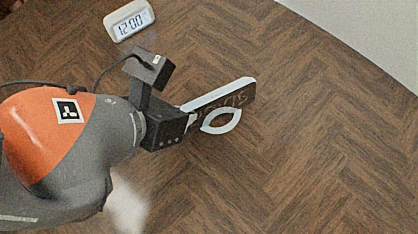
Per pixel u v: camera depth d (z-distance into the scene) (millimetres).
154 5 899
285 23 810
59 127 309
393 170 585
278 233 559
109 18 783
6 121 286
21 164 297
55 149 303
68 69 814
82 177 326
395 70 675
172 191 622
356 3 640
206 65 765
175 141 529
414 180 566
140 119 465
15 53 886
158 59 442
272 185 606
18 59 869
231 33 809
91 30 880
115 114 395
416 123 629
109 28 779
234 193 607
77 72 804
